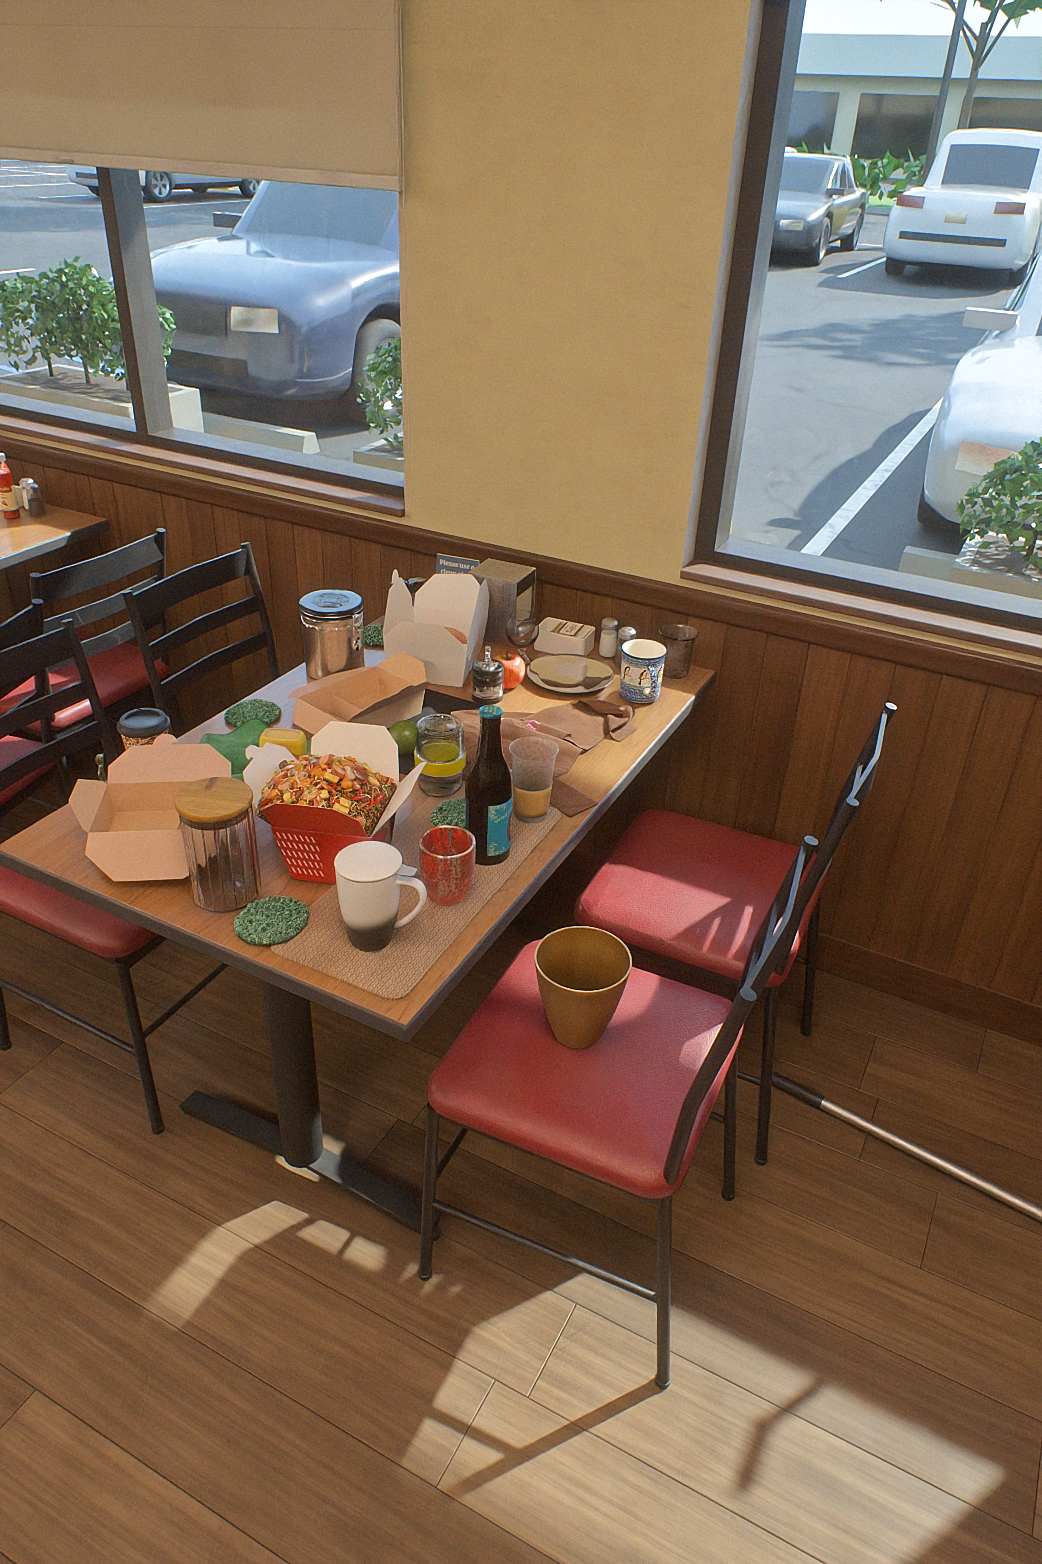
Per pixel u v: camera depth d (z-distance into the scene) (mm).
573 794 1826
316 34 2081
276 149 2232
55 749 2130
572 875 2810
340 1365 1727
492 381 2276
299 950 1463
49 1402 1661
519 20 1926
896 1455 1642
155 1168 2030
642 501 2242
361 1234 1928
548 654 2298
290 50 2120
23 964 2488
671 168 1921
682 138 1890
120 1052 2271
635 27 1845
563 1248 1920
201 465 2762
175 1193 1985
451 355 2293
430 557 2557
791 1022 2423
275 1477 1583
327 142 2172
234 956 1462
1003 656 2041
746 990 1288
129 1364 1715
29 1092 2172
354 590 2716
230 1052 2283
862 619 2137
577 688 2162
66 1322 1769
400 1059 2285
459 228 2156
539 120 1989
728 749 2415
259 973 1453
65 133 2460
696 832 2202
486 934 1514
